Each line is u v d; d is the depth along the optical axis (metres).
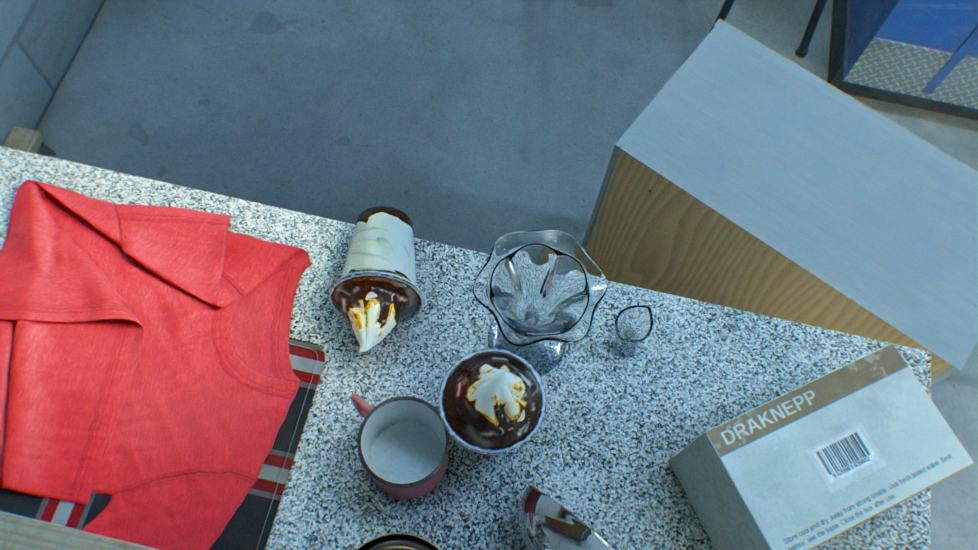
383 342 0.850
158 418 0.803
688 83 1.220
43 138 1.883
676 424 0.829
